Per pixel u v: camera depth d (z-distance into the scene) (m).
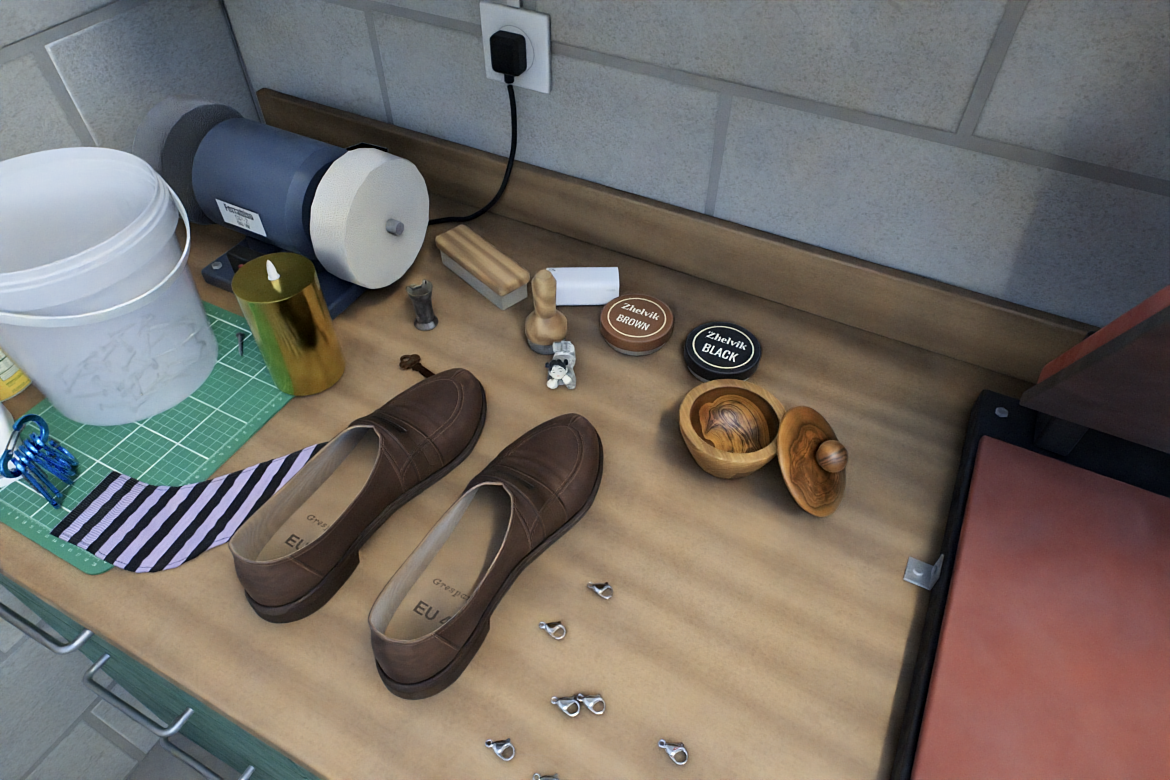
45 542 0.644
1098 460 0.677
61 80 0.847
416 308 0.813
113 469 0.697
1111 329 0.469
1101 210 0.661
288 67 1.013
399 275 0.826
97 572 0.625
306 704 0.555
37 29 0.806
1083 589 0.577
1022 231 0.704
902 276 0.775
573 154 0.886
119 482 0.684
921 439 0.731
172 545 0.643
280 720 0.547
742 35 0.704
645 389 0.773
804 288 0.835
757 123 0.756
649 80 0.778
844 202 0.768
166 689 0.840
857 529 0.661
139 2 0.894
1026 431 0.699
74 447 0.715
